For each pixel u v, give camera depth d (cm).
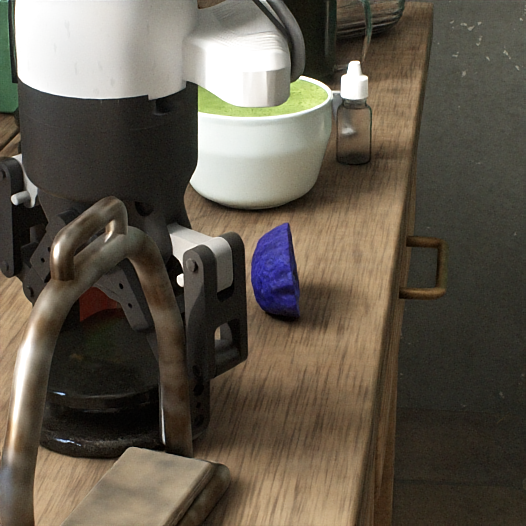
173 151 54.5
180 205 55.9
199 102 84.9
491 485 213.1
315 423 62.1
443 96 213.3
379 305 73.4
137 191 54.2
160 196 54.9
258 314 72.6
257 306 73.5
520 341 228.0
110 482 54.2
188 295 54.7
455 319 228.2
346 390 64.9
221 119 82.0
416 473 216.3
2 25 102.2
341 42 124.7
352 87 91.9
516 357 229.3
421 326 229.7
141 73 52.1
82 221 45.6
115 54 51.4
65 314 44.4
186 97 54.3
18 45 53.3
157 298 52.3
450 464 218.6
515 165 216.0
